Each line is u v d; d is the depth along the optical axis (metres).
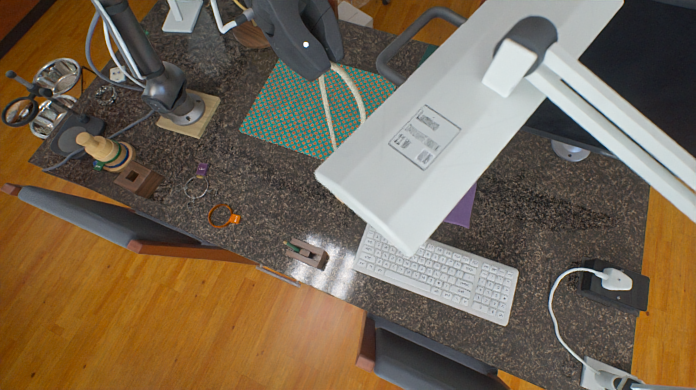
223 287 1.419
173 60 0.924
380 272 0.665
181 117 0.809
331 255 0.703
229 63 0.909
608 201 0.712
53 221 1.575
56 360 1.350
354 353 1.299
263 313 1.372
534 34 0.187
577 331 0.625
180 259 1.474
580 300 0.644
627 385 0.519
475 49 0.242
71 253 1.512
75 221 0.676
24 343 1.381
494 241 0.695
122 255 1.496
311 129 0.816
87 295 1.439
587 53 0.451
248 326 1.357
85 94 0.897
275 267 0.700
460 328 0.638
